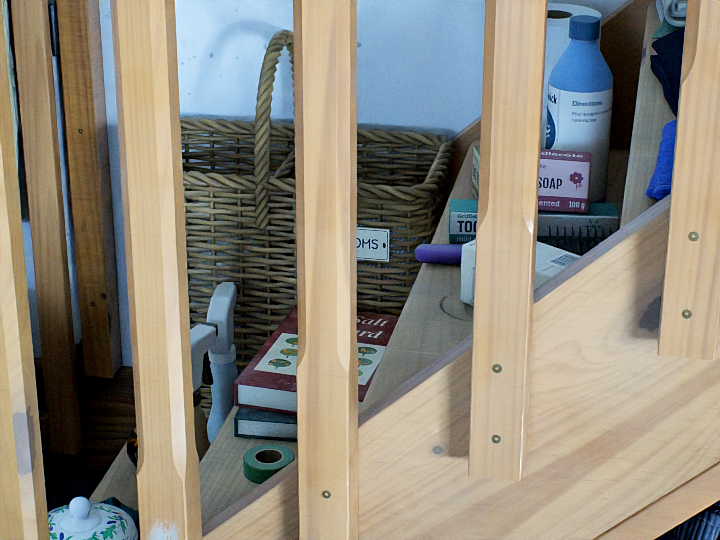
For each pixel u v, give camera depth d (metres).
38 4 2.032
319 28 1.088
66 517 1.707
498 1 1.055
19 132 2.199
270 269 1.915
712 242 1.092
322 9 1.082
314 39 1.092
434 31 2.022
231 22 2.073
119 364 2.296
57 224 2.154
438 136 2.020
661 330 1.125
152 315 1.205
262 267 2.023
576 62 1.712
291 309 1.975
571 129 1.730
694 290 1.108
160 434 1.246
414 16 2.020
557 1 1.975
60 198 2.150
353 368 1.212
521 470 1.198
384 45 2.043
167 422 1.241
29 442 1.286
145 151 1.152
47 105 2.086
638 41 1.940
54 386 2.258
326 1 1.079
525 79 1.073
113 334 2.259
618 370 1.190
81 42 2.075
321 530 1.252
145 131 1.145
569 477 1.234
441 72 2.042
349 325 1.183
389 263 1.880
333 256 1.155
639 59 1.949
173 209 1.175
